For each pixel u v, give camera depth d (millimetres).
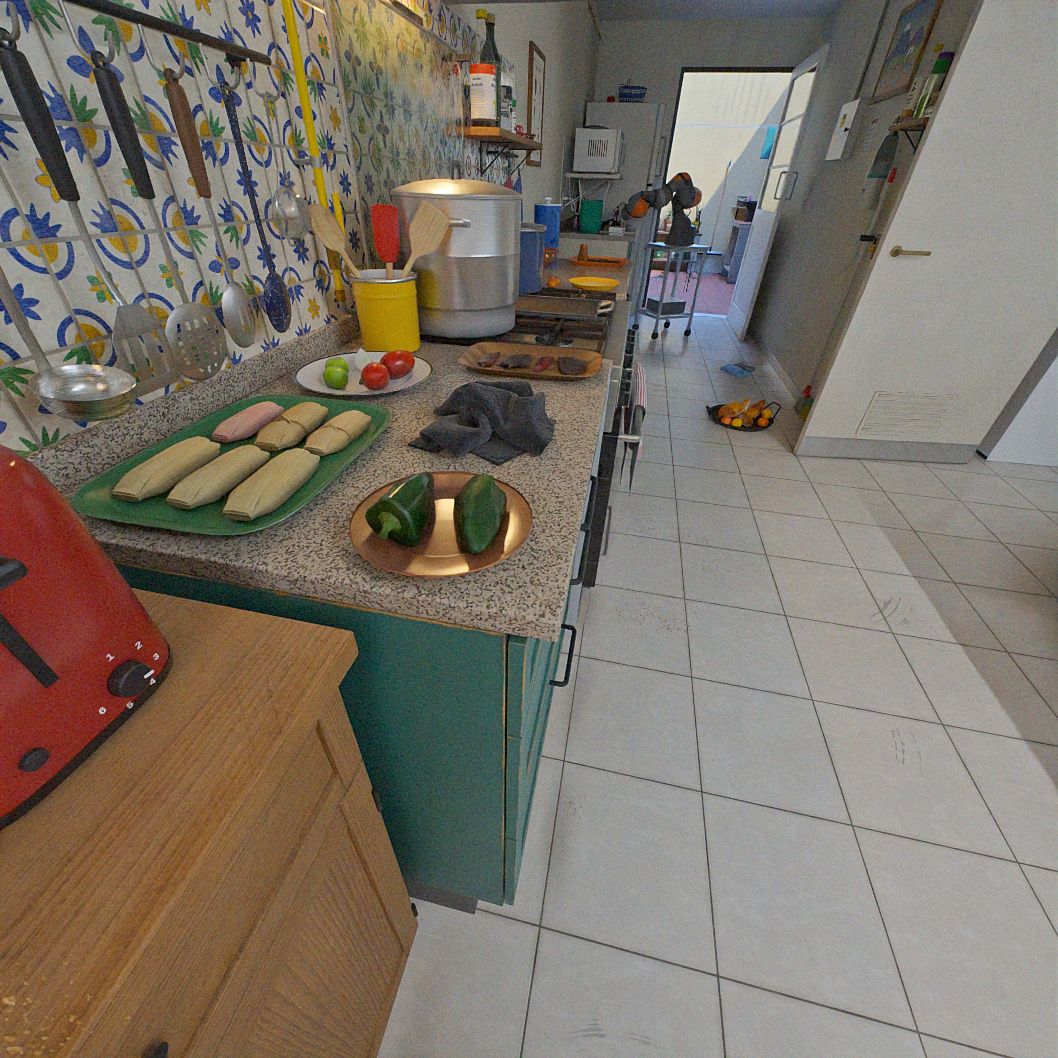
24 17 476
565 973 907
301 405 713
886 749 1291
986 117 1813
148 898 260
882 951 947
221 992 348
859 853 1086
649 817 1135
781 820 1138
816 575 1867
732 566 1896
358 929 608
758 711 1374
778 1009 875
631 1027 851
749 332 4957
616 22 4307
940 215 2000
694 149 7517
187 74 647
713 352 4347
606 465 1216
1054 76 1738
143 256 625
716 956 933
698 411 3195
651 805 1157
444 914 974
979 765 1262
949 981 913
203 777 312
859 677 1480
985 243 2050
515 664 469
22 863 271
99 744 319
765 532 2091
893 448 2628
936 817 1153
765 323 4459
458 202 929
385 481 602
